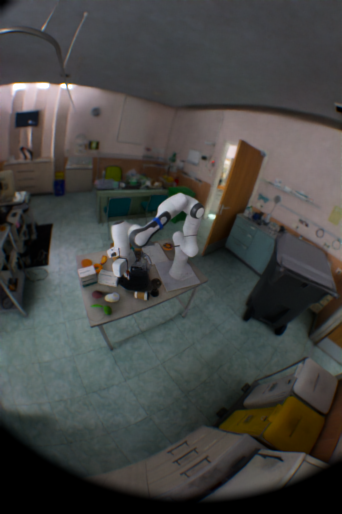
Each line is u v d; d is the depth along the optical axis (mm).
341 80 647
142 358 1085
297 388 421
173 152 5136
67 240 2145
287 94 1457
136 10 492
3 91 1152
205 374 1058
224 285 2314
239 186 2592
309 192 2232
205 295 2056
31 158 2611
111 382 764
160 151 5380
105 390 673
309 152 2117
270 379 998
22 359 473
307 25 333
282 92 1467
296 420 232
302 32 418
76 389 558
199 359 1207
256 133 2849
